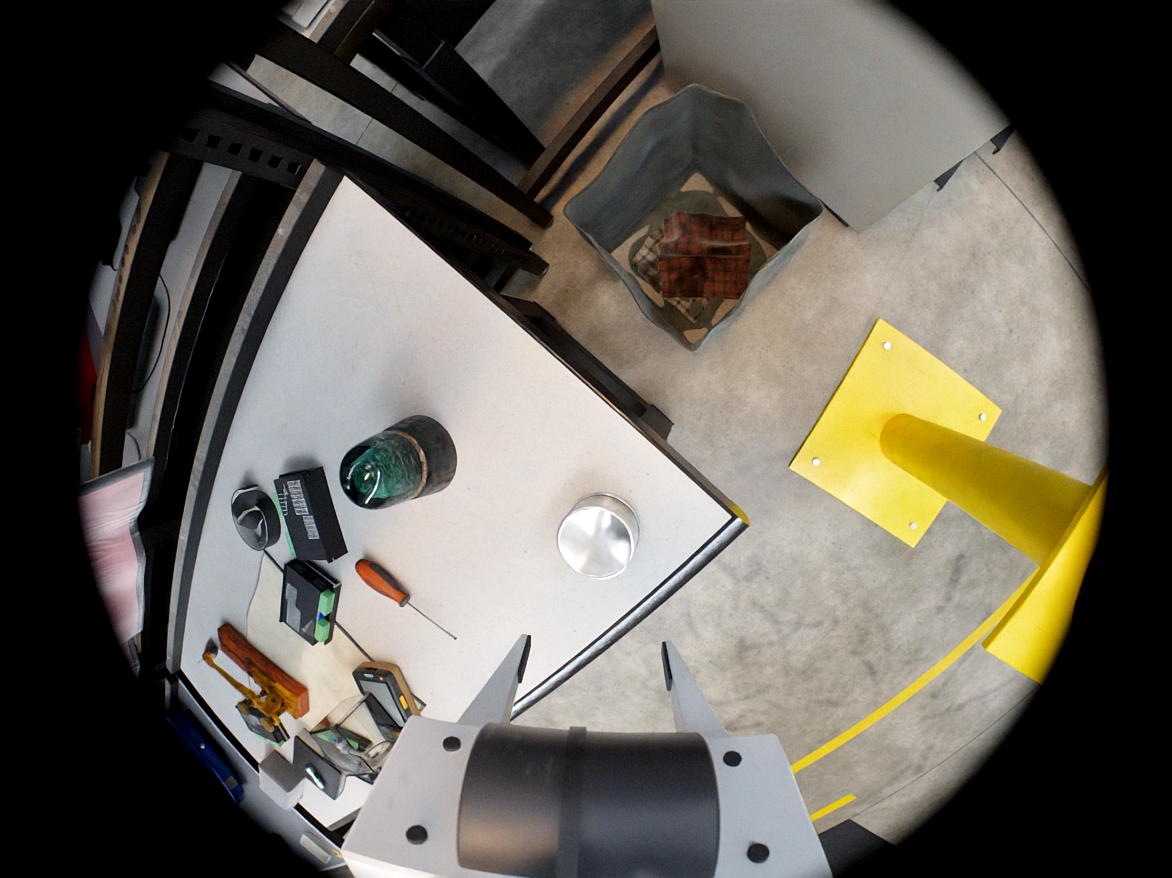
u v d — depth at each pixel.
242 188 0.433
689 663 1.259
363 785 0.616
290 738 0.650
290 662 0.585
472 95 0.667
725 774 0.114
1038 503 0.422
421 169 1.205
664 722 1.321
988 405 0.918
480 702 0.173
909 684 1.093
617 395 1.063
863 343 0.998
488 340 0.403
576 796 0.089
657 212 1.068
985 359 0.913
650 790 0.092
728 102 0.648
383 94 0.457
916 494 1.006
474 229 0.747
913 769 1.126
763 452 1.107
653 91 1.009
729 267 1.038
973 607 1.009
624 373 1.162
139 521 0.571
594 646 0.432
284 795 0.630
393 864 0.077
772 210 0.810
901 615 1.073
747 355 1.077
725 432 1.123
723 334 1.083
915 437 0.831
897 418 0.968
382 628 0.506
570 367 0.389
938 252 0.904
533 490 0.417
